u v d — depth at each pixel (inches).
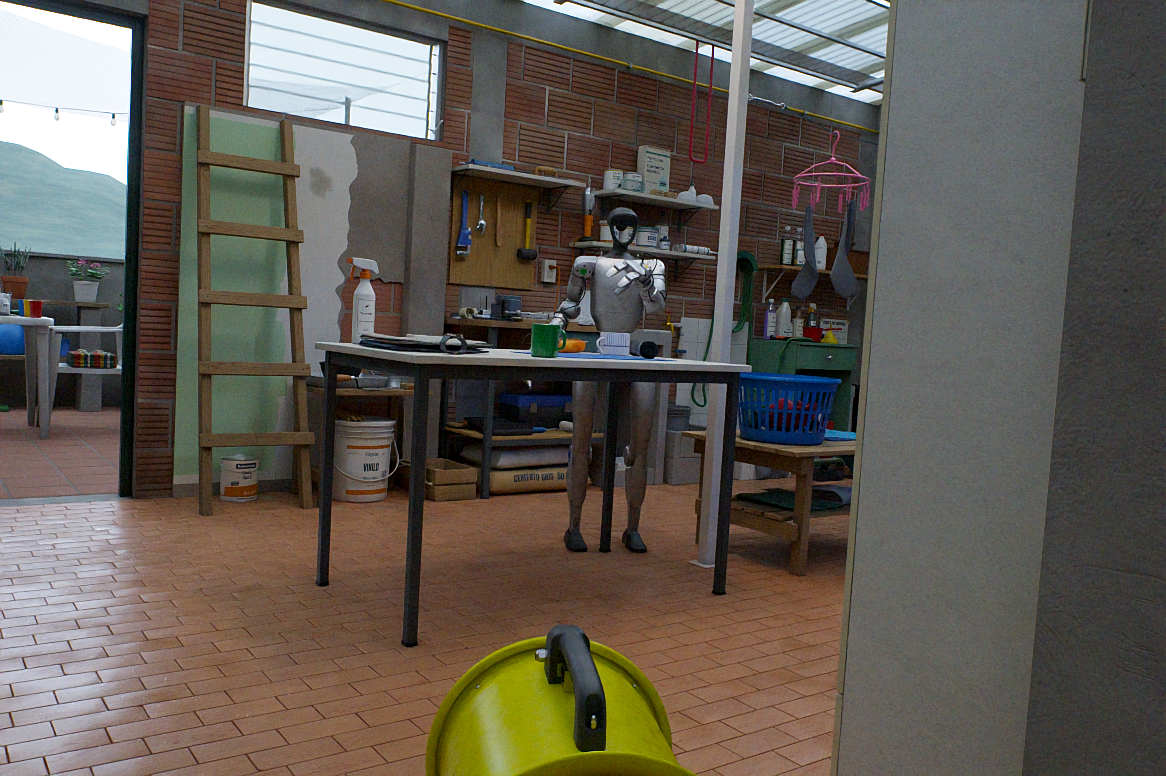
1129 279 42.65
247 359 169.69
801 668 97.25
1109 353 43.33
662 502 187.24
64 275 289.51
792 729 81.93
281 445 174.69
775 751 77.38
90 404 283.23
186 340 163.33
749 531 164.22
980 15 55.38
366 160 179.54
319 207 174.97
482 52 192.80
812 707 87.10
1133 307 42.51
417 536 96.31
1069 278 44.82
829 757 76.93
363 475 168.94
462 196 191.28
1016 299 53.48
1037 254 52.52
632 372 111.21
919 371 58.47
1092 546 43.87
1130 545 42.53
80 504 154.80
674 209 226.32
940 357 57.31
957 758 56.19
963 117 56.21
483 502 176.60
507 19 195.51
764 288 246.38
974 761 55.32
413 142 185.62
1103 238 43.58
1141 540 42.16
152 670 86.80
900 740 59.36
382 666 91.07
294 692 83.71
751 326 238.89
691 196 217.85
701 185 230.68
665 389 207.10
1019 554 53.22
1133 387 42.48
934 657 57.48
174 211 161.31
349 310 180.78
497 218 195.84
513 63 197.19
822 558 147.03
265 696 82.44
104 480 176.56
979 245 55.32
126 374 161.52
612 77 212.27
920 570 58.31
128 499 160.96
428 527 152.72
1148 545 41.92
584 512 172.52
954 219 56.63
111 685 82.87
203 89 162.14
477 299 197.09
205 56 162.05
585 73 208.08
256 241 168.80
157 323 161.23
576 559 137.55
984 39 55.17
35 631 95.10
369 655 93.83
